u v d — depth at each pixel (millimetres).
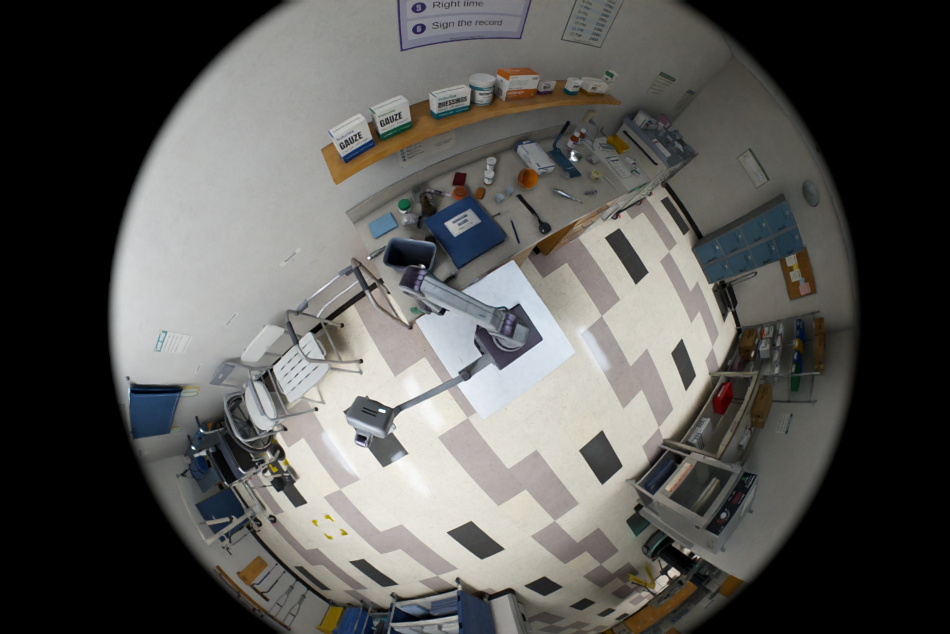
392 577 1388
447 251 1013
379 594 1268
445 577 1474
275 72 157
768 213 958
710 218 2082
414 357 1835
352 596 1162
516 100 655
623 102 1067
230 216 435
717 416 1803
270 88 195
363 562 1389
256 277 782
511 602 1234
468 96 549
